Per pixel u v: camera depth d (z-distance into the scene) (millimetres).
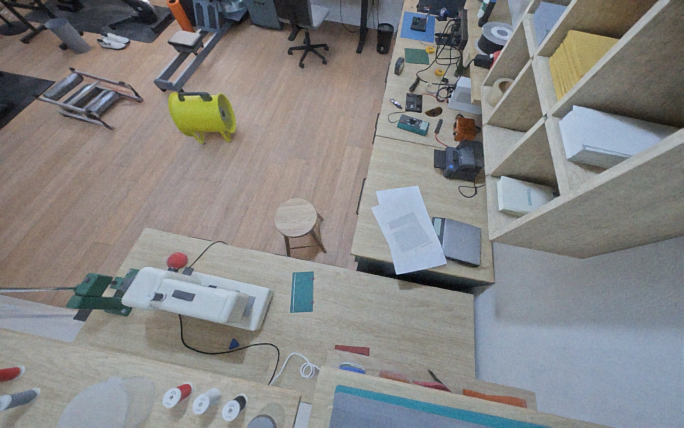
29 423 442
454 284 1120
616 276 512
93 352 495
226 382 488
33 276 1648
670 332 410
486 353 906
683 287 405
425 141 1236
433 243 965
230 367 876
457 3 1750
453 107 1338
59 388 467
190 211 1932
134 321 919
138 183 2010
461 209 1073
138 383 478
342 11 3162
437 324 986
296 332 939
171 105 1902
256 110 2462
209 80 2609
